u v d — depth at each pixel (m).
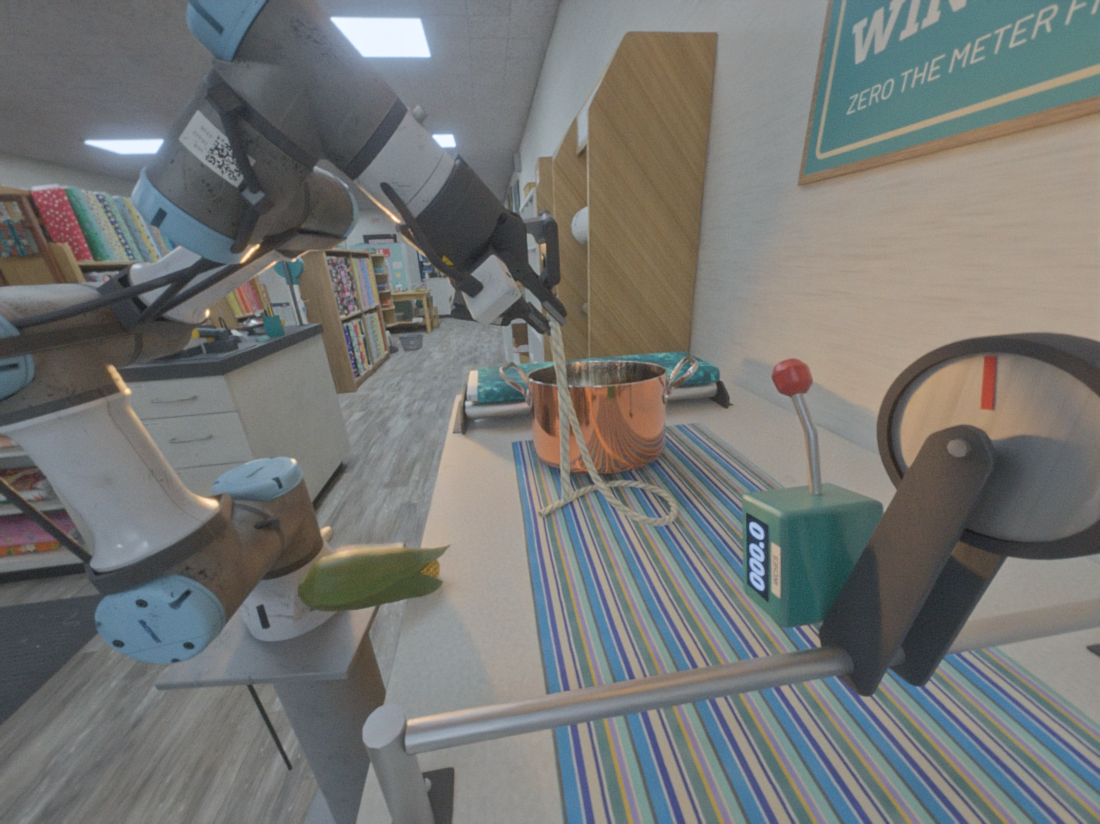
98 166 5.817
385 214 11.511
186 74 3.321
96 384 0.300
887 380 0.660
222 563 0.361
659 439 0.645
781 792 0.267
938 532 0.184
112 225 3.458
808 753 0.287
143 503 0.323
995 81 0.479
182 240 0.240
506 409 0.883
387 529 1.927
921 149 0.566
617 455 0.606
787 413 0.875
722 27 0.996
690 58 1.025
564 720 0.220
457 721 0.217
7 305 0.264
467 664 0.365
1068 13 0.416
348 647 0.473
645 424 0.610
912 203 0.596
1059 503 0.151
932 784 0.267
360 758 0.601
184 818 0.935
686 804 0.264
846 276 0.717
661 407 0.635
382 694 0.636
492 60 3.359
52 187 3.067
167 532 0.330
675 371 0.699
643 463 0.627
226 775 1.011
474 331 7.339
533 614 0.413
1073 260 0.438
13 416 0.272
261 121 0.221
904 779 0.270
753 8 0.884
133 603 0.317
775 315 0.907
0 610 1.559
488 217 0.296
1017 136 0.473
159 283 0.279
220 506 0.379
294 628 0.486
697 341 1.268
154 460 0.335
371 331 4.884
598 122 1.049
